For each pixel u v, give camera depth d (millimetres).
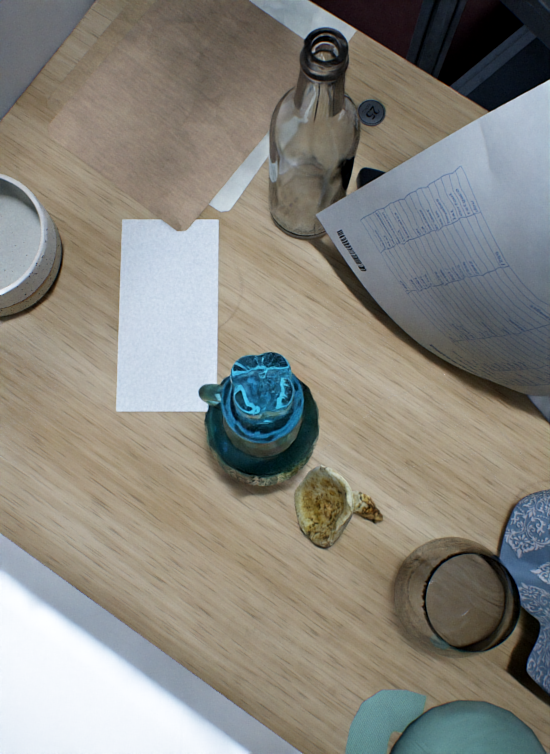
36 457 699
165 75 757
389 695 662
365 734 655
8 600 78
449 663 671
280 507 692
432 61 1247
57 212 737
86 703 76
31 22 712
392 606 678
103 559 684
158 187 738
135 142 745
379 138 751
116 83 755
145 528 689
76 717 76
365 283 675
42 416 705
